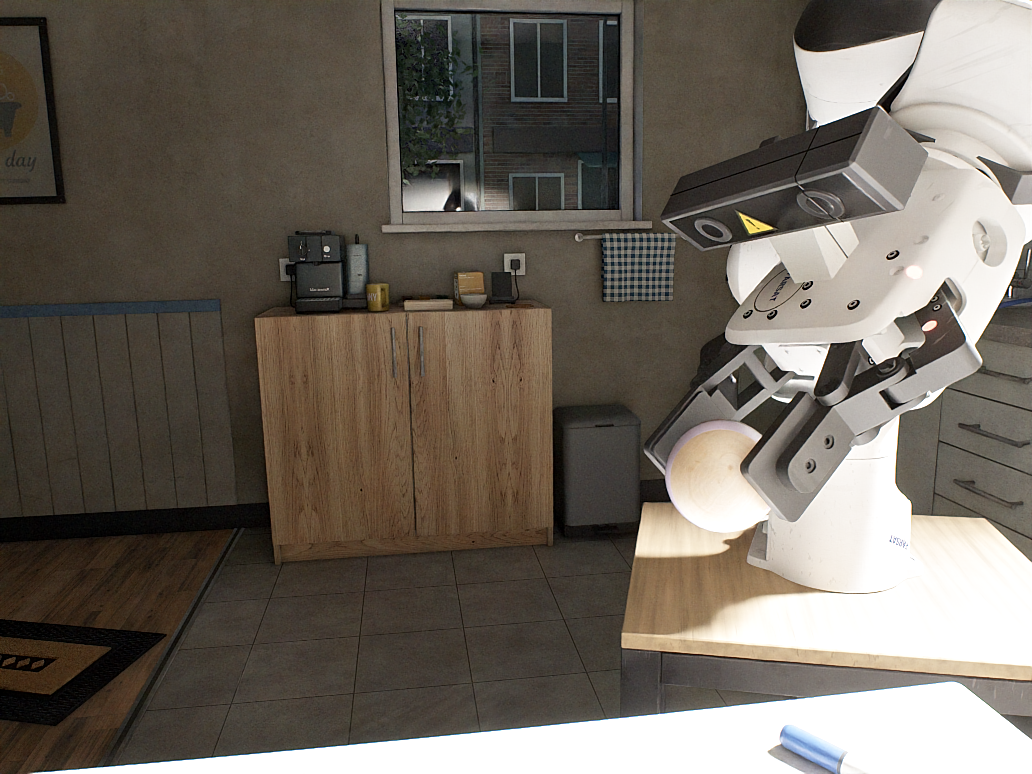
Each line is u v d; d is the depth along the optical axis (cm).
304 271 277.7
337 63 290.0
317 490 274.4
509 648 219.6
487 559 281.4
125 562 283.2
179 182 289.9
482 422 278.2
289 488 272.9
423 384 272.8
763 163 32.1
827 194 29.1
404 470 277.5
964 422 196.2
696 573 87.6
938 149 34.8
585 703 192.7
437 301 274.8
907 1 39.3
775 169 31.0
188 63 283.0
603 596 250.5
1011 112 32.1
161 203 290.4
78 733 182.9
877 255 32.1
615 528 298.1
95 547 297.8
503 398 277.7
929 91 34.2
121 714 190.5
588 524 300.8
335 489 275.3
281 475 271.7
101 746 178.1
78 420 299.8
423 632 229.4
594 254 316.4
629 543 293.7
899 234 32.1
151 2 277.6
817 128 29.8
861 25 41.1
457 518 283.4
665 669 74.7
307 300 268.5
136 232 291.0
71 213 286.6
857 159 27.0
